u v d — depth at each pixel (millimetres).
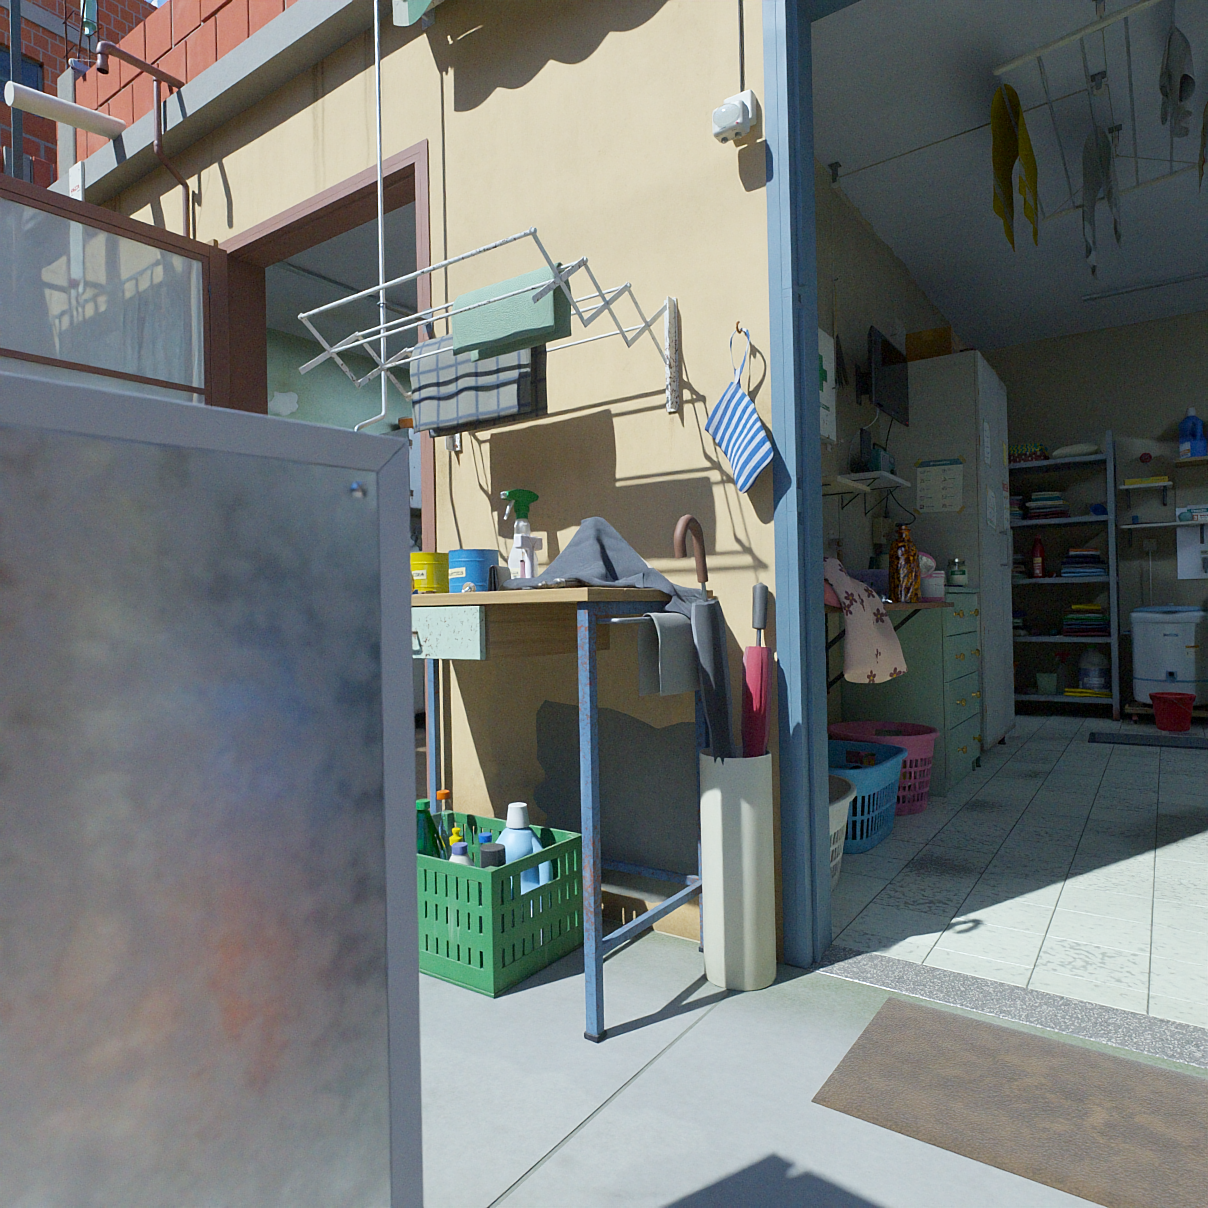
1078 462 5300
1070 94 2802
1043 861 2351
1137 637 4928
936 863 2354
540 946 1710
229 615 363
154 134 2961
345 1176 399
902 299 4326
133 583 335
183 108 2908
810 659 1717
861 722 3223
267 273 4215
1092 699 5059
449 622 1607
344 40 2526
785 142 1702
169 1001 341
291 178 2710
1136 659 4948
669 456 1875
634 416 1929
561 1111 1228
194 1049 348
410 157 2365
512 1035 1450
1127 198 3617
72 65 3383
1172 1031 1416
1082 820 2777
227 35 2779
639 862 1926
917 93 2840
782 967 1702
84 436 323
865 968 1686
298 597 388
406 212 3602
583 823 1433
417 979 433
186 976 347
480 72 2213
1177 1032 1412
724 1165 1102
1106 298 4815
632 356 1931
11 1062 301
